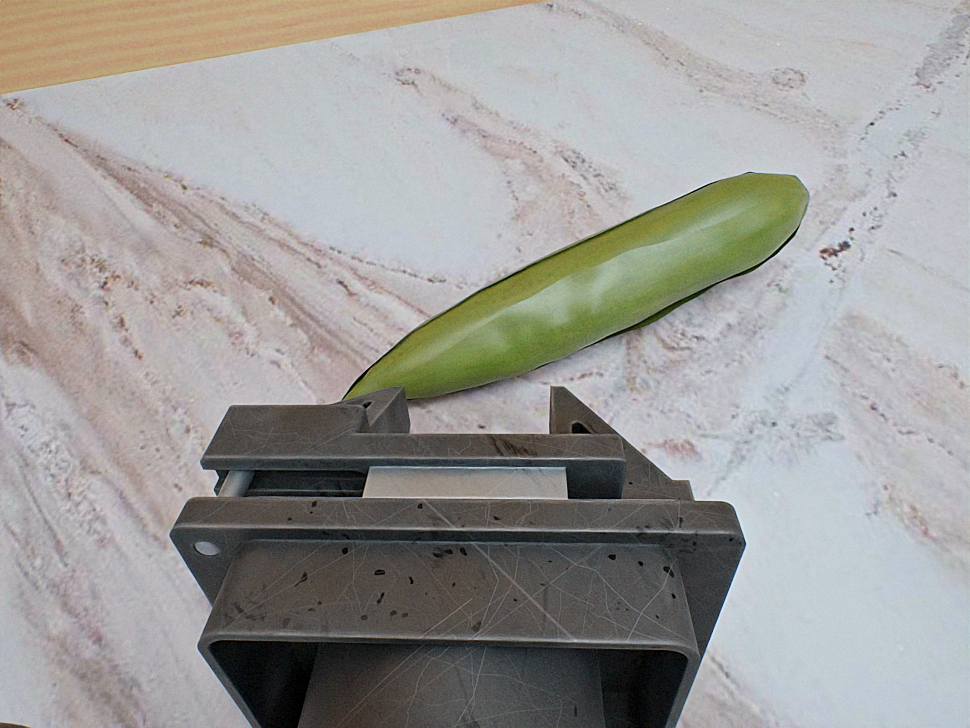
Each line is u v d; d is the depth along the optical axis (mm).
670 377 217
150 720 184
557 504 112
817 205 243
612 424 212
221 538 113
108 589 201
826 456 201
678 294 203
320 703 101
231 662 111
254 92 294
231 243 257
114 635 195
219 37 298
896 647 177
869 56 274
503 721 91
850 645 178
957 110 257
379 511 112
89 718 186
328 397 224
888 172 247
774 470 201
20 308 252
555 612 100
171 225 264
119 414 228
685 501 111
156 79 304
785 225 201
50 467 221
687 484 146
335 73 296
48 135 293
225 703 184
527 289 198
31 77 302
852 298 225
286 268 250
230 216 263
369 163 270
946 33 276
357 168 269
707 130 263
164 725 183
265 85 296
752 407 210
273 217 261
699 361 219
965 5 282
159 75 305
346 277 246
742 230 197
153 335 241
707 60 280
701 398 213
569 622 98
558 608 100
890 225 236
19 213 273
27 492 218
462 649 98
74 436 225
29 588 203
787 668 177
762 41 283
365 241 252
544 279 199
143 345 240
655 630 96
